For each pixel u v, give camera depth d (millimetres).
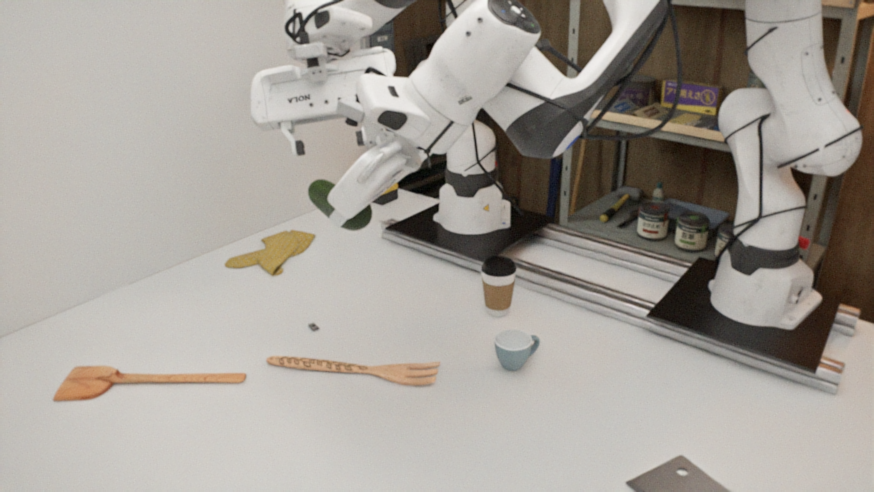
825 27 1896
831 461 786
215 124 1388
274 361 1030
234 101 1411
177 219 1375
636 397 938
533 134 690
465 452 844
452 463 826
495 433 877
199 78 1326
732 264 1037
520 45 619
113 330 1146
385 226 1486
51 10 1050
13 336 1126
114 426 896
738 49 2125
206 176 1406
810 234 1735
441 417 912
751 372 980
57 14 1060
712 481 763
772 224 962
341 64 822
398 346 1085
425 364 1019
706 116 2125
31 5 1020
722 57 2175
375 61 822
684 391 945
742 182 991
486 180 1369
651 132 808
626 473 796
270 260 1386
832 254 2121
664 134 1965
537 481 791
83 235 1212
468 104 657
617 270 1325
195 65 1310
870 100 1872
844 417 864
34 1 1022
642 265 1307
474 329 1129
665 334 1085
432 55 653
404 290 1269
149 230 1327
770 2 809
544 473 803
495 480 795
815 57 833
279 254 1419
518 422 897
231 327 1152
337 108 716
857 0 1447
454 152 1354
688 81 2212
